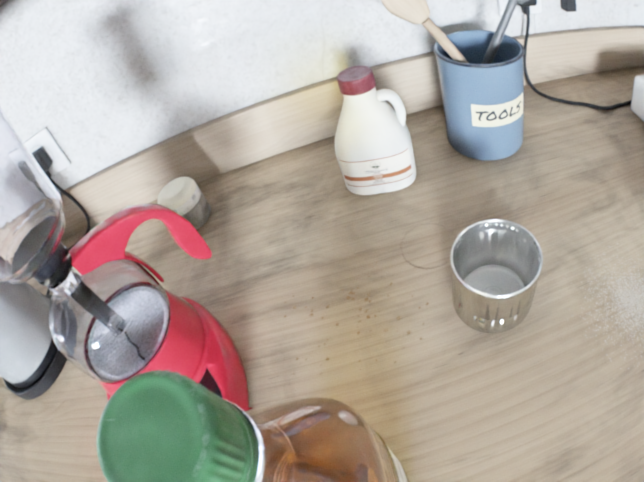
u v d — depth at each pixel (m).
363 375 0.355
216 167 0.615
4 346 0.382
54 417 0.403
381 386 0.343
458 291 0.331
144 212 0.324
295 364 0.381
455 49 0.397
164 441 0.073
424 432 0.303
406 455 0.294
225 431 0.077
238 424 0.087
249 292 0.456
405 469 0.286
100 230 0.302
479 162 0.488
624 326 0.295
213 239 0.532
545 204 0.416
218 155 0.600
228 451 0.076
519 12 0.483
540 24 0.506
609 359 0.282
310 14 0.478
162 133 0.572
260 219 0.531
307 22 0.486
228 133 0.575
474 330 0.351
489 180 0.464
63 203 0.603
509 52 0.435
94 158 0.575
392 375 0.347
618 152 0.429
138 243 0.578
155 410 0.079
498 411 0.294
